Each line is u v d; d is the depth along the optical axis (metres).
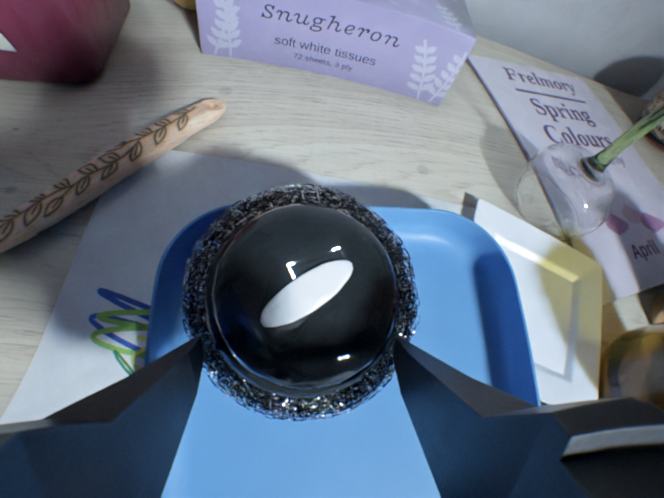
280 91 0.233
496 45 0.348
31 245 0.150
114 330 0.143
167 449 0.081
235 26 0.214
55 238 0.155
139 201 0.175
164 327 0.139
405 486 0.130
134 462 0.066
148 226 0.170
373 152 0.224
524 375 0.144
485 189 0.232
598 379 0.167
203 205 0.182
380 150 0.226
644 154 0.326
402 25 0.202
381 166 0.220
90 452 0.052
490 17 0.342
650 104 0.336
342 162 0.215
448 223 0.179
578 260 0.207
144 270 0.160
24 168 0.168
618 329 0.206
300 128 0.220
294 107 0.228
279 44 0.227
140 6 0.256
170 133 0.182
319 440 0.136
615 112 0.354
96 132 0.189
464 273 0.184
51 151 0.176
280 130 0.216
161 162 0.188
